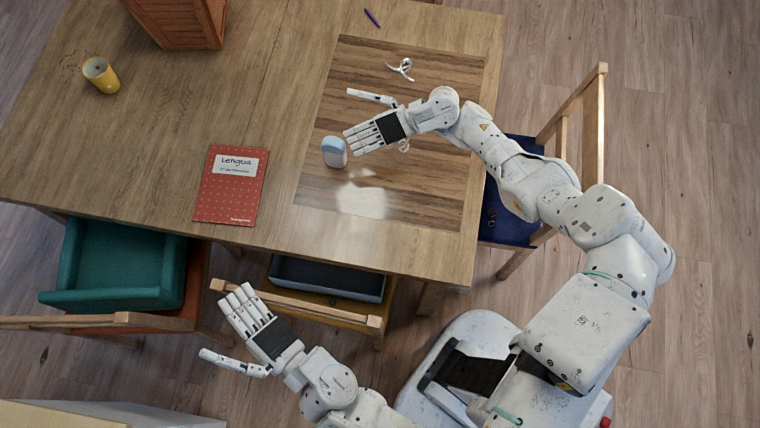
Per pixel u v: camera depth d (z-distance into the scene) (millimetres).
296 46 1595
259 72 1561
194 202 1409
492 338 1645
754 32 2551
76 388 1945
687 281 2101
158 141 1475
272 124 1497
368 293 1595
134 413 1492
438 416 1562
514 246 1698
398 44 1598
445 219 1393
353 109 1514
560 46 2516
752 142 2331
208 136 1482
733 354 1999
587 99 1436
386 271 1345
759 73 2465
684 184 2255
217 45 1567
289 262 1629
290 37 1608
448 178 1436
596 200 842
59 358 1984
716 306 2065
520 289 2087
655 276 773
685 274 2111
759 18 2582
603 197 833
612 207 795
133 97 1527
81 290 1389
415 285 2091
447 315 2048
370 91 1537
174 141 1475
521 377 704
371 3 1657
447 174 1440
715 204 2222
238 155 1454
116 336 1826
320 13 1641
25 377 1958
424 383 1748
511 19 2574
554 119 1646
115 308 1509
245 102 1523
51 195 1414
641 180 2262
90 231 1578
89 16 1634
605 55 2498
